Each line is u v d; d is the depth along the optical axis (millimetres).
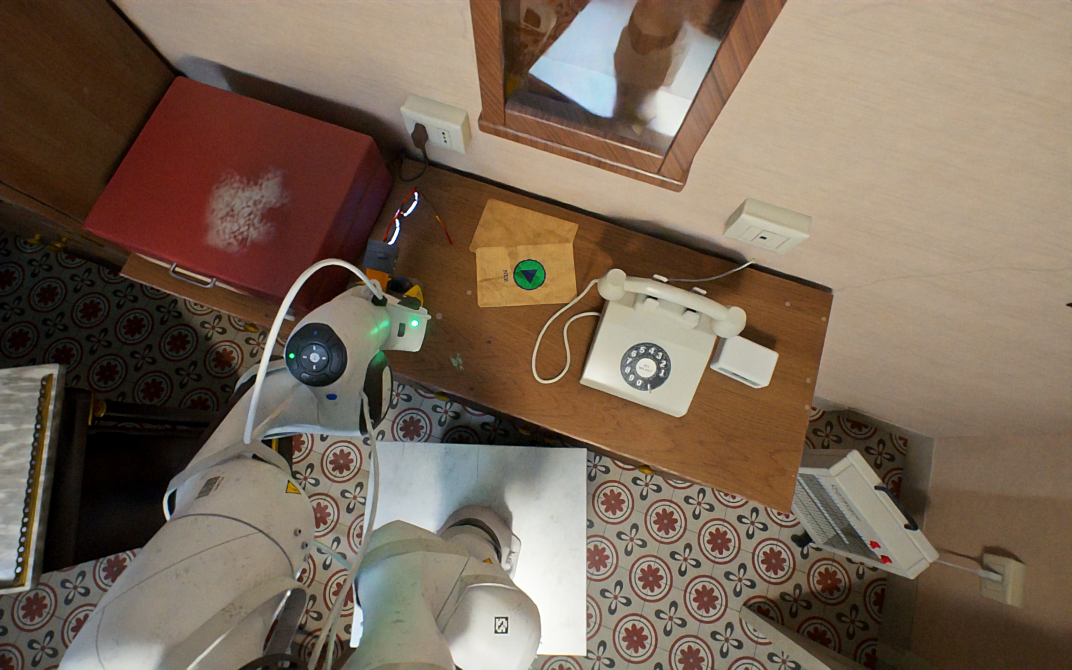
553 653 861
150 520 1062
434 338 901
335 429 565
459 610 530
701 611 1580
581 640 866
